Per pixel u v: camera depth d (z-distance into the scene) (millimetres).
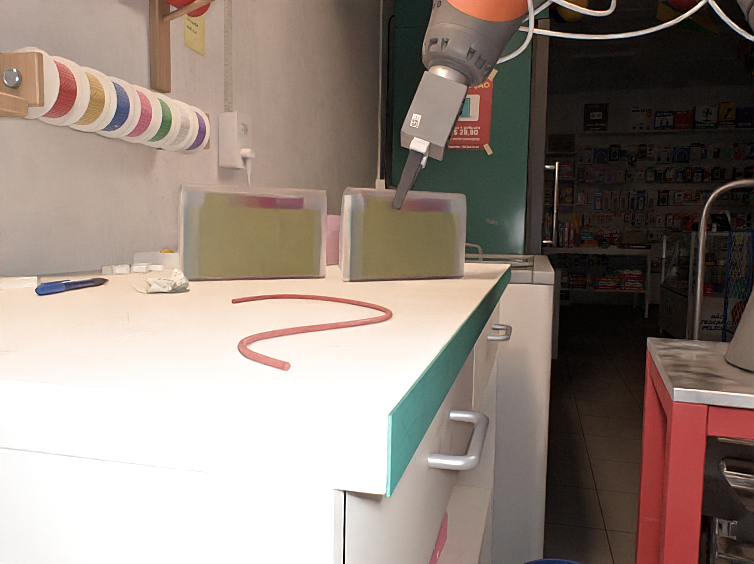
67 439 260
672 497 724
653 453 1046
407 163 813
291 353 334
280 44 1619
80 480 260
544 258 2172
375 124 2583
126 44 1021
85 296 590
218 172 1330
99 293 618
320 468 234
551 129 8950
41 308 500
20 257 827
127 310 496
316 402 240
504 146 2553
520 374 1453
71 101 766
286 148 1683
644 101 8496
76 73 768
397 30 2620
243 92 1428
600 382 4160
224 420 242
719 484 1551
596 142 8668
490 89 2547
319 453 233
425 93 819
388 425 226
